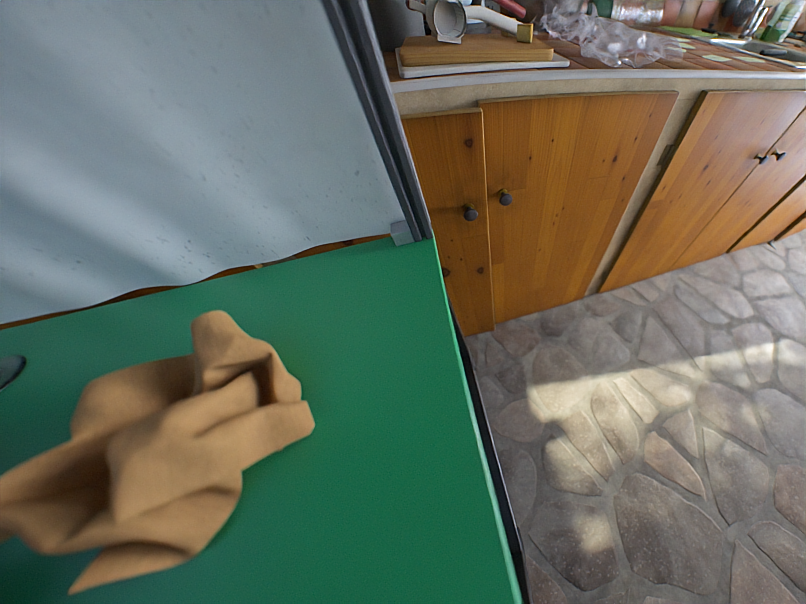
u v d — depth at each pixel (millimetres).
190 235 286
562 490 743
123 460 142
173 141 212
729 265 1341
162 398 212
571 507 716
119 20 155
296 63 206
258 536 177
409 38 433
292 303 310
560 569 631
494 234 635
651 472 773
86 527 140
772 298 1210
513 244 689
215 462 169
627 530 682
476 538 184
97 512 152
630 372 977
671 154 609
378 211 355
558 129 458
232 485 186
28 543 129
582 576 622
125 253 263
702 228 991
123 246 256
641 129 512
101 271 279
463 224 547
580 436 838
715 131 580
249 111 222
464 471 212
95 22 150
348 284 331
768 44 834
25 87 157
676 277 1280
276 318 296
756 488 739
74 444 159
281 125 240
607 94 430
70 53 153
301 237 351
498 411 885
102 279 286
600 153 533
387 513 191
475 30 548
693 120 533
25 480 143
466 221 542
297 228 338
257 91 213
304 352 272
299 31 190
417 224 363
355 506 193
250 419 195
